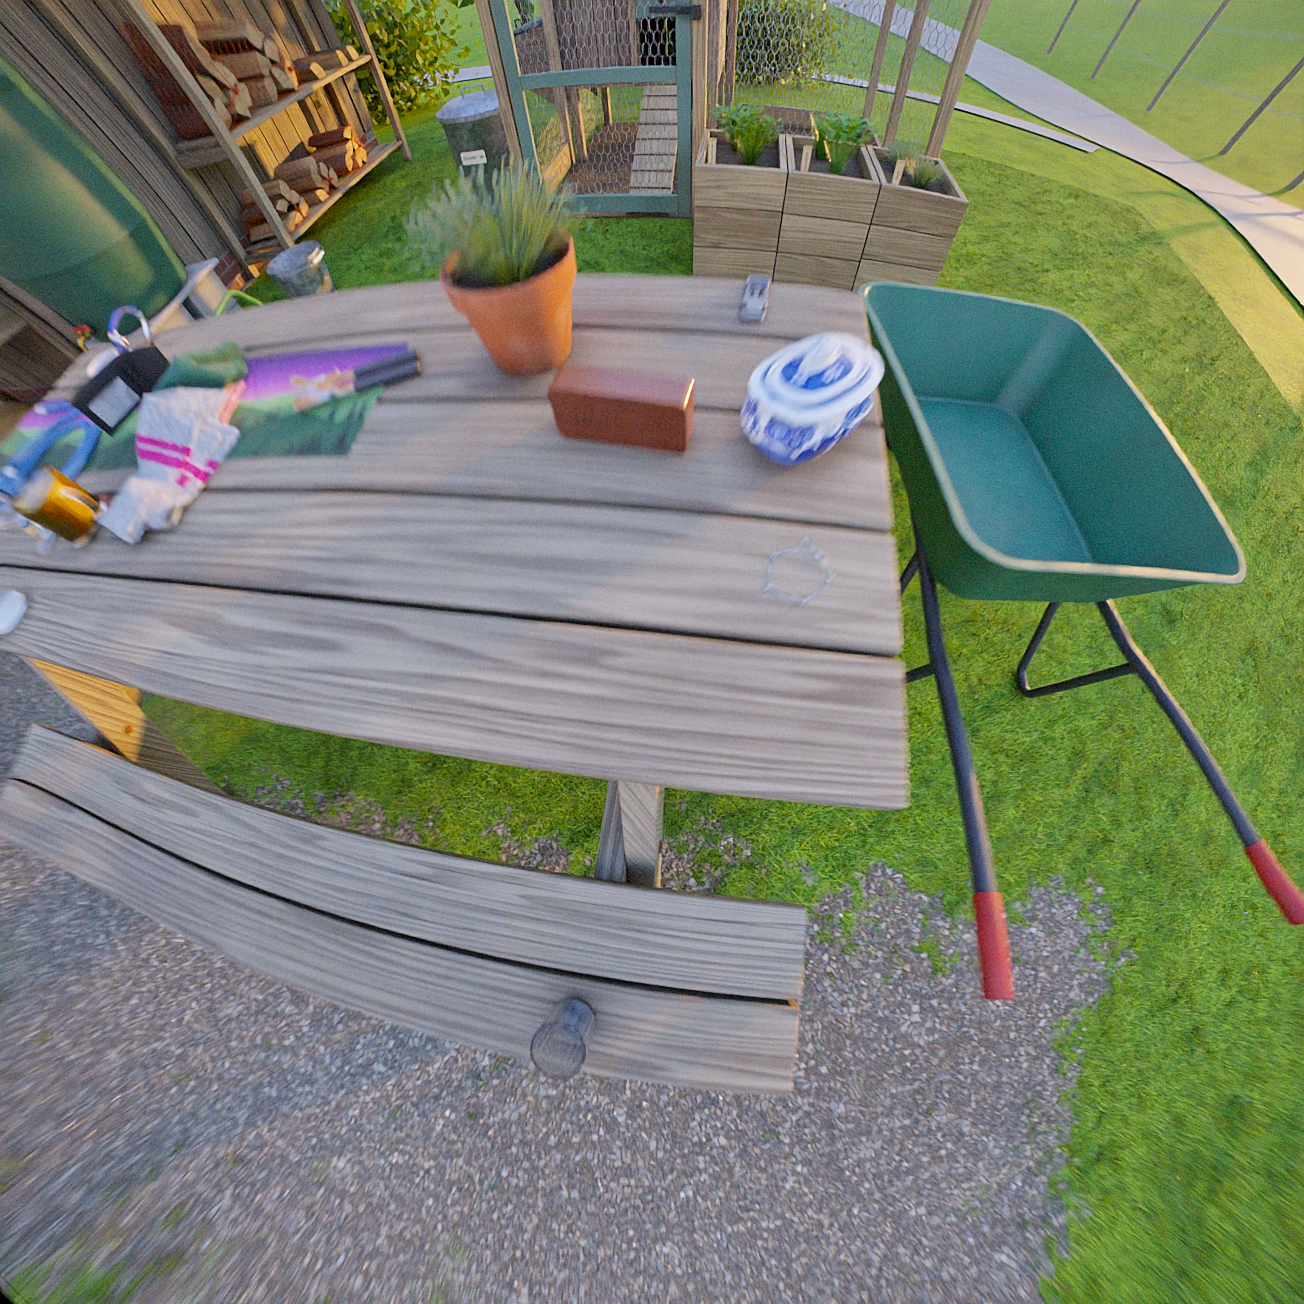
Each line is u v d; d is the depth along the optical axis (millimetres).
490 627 431
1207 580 557
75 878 986
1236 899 901
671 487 484
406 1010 556
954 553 683
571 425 494
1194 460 1458
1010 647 1195
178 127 1445
